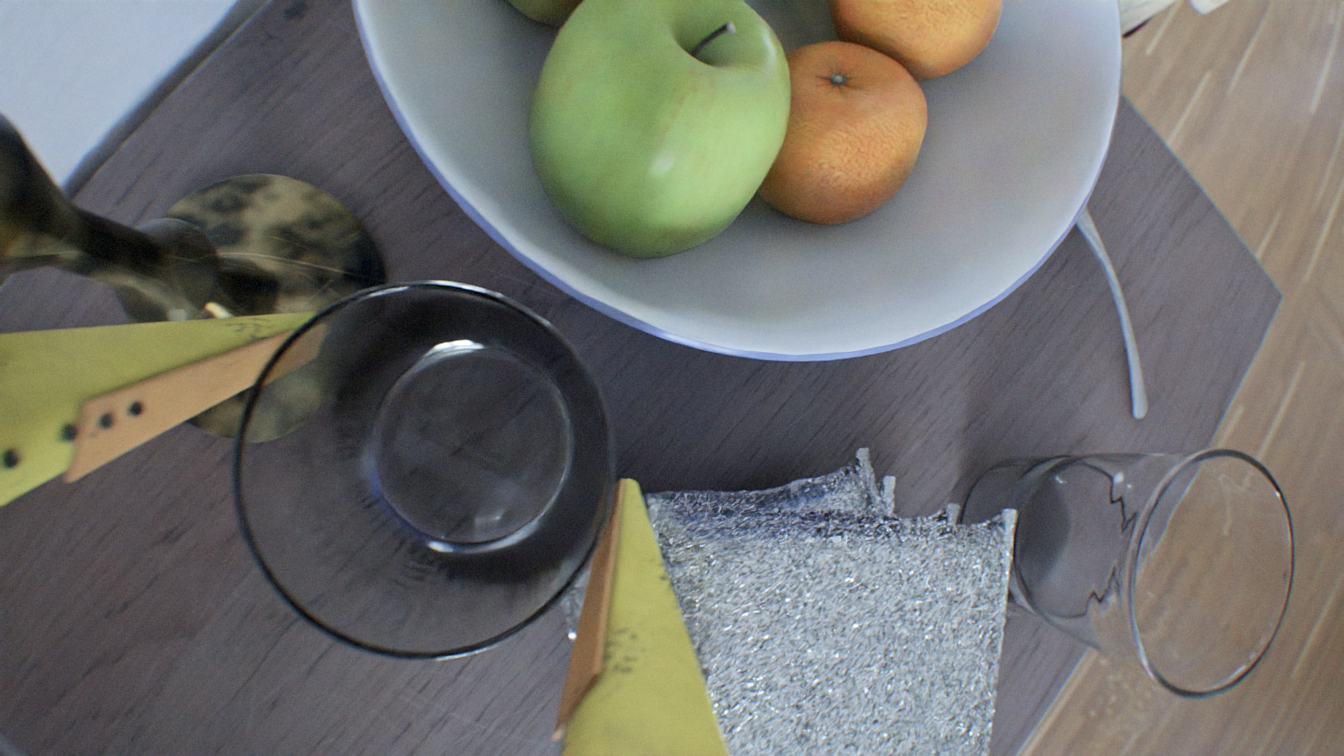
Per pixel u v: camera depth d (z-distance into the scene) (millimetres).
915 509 277
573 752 89
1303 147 1460
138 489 223
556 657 247
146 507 223
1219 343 314
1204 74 1401
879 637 190
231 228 222
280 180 234
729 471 263
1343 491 1424
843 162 204
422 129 167
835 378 274
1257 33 1455
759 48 181
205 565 226
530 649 246
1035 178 221
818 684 187
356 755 231
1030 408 290
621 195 179
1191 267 313
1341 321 1451
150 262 152
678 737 93
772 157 190
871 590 191
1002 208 224
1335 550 1410
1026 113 234
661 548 189
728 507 212
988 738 209
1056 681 286
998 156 236
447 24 206
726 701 183
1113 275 291
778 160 213
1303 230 1438
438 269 247
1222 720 1314
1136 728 1266
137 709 218
